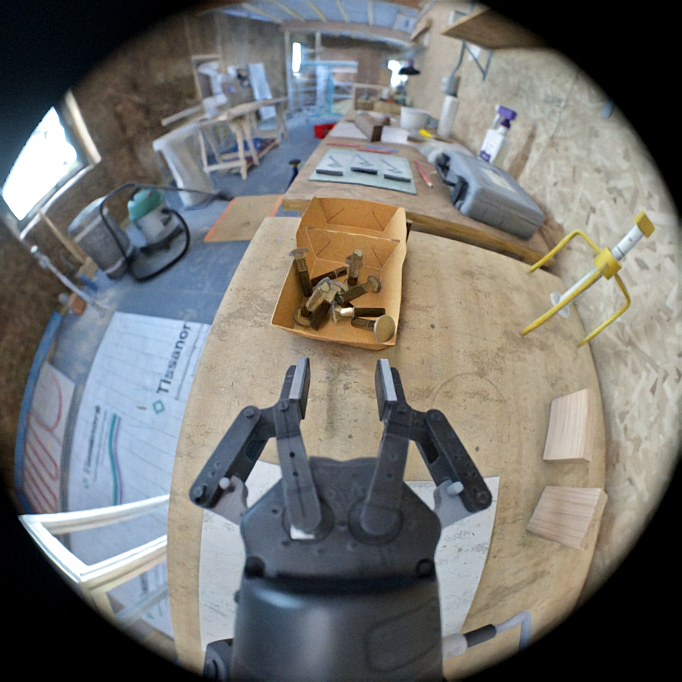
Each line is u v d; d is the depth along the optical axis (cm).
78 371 93.0
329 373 20.7
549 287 27.9
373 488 7.0
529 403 19.2
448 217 33.7
